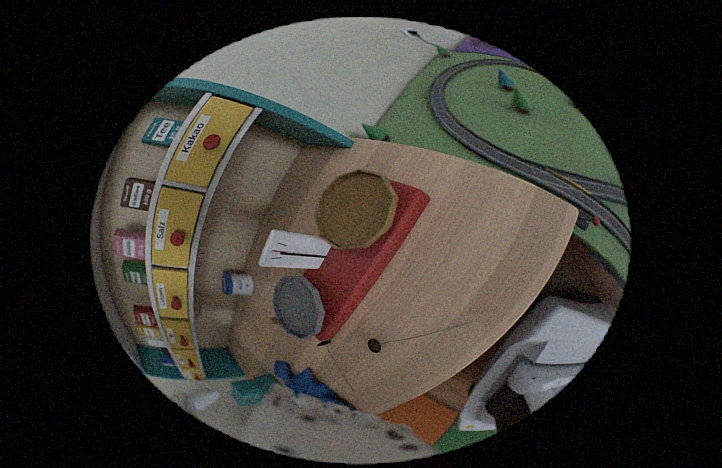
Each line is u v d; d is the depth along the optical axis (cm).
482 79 30.9
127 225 21.4
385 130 45.5
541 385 15.1
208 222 37.5
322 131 27.3
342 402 25.2
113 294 19.1
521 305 15.1
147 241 17.7
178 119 19.0
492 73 28.0
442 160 22.6
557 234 13.7
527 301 14.8
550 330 25.1
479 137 32.9
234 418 38.6
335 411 8.0
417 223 23.8
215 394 5.6
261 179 41.0
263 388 32.1
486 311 17.4
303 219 36.4
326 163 35.5
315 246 25.0
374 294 25.8
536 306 38.4
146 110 9.8
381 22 18.7
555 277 50.7
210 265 42.8
